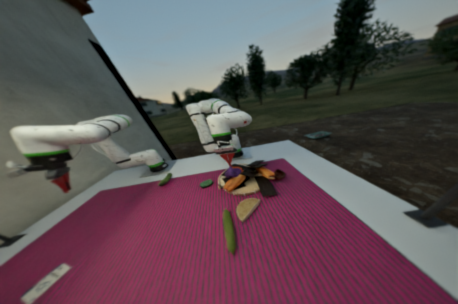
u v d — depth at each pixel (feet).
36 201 2.560
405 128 7.507
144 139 6.312
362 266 1.073
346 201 1.674
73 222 2.189
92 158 3.787
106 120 2.163
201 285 1.135
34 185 2.596
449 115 8.196
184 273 1.239
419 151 5.249
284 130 11.330
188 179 2.870
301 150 3.262
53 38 3.746
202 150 10.036
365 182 1.920
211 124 1.888
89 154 3.742
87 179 3.507
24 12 3.278
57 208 2.806
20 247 1.881
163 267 1.318
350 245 1.223
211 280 1.155
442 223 1.239
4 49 2.758
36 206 2.541
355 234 1.301
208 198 2.175
